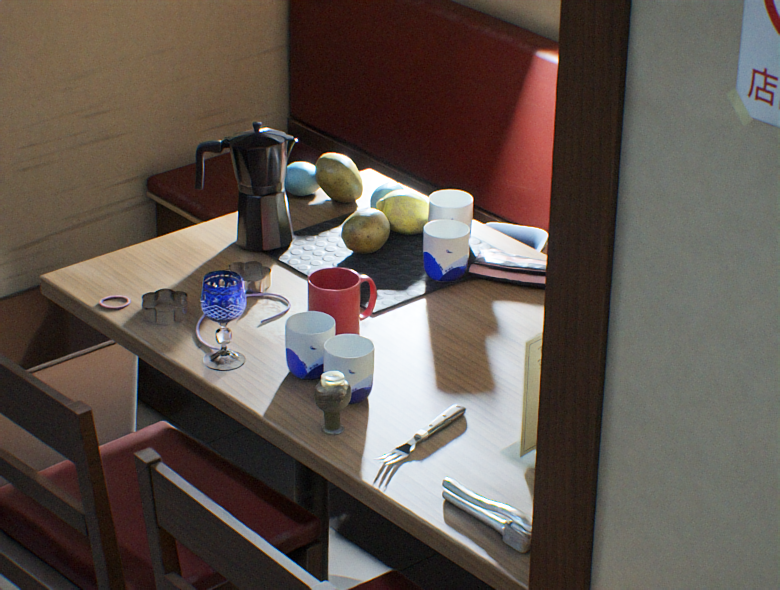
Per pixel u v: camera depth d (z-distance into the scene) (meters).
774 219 2.190
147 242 3.648
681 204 2.286
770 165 2.174
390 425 3.123
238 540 2.740
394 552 4.125
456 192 3.650
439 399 3.192
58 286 3.499
